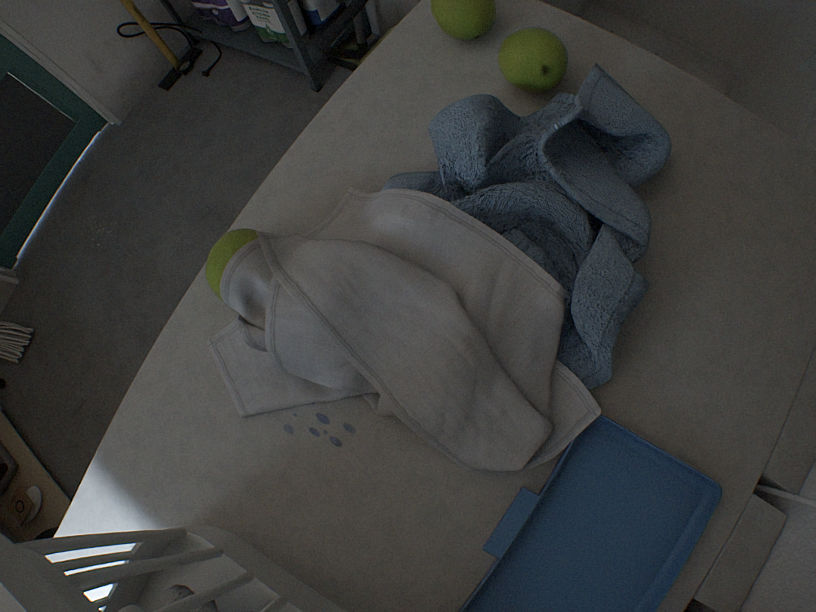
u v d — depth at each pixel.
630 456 0.320
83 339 1.416
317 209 0.397
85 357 1.400
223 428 0.365
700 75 0.768
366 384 0.328
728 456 0.310
